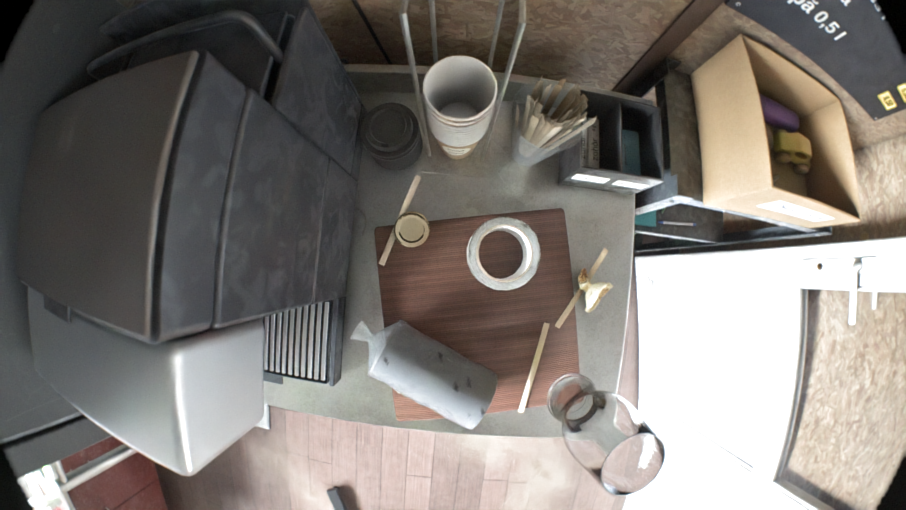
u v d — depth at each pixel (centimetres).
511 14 41.7
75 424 20.0
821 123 36.9
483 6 40.7
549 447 133.0
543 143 39.1
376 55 55.0
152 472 111.7
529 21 42.8
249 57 23.0
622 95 43.0
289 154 26.0
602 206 48.3
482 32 46.8
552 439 133.2
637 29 39.3
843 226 49.2
